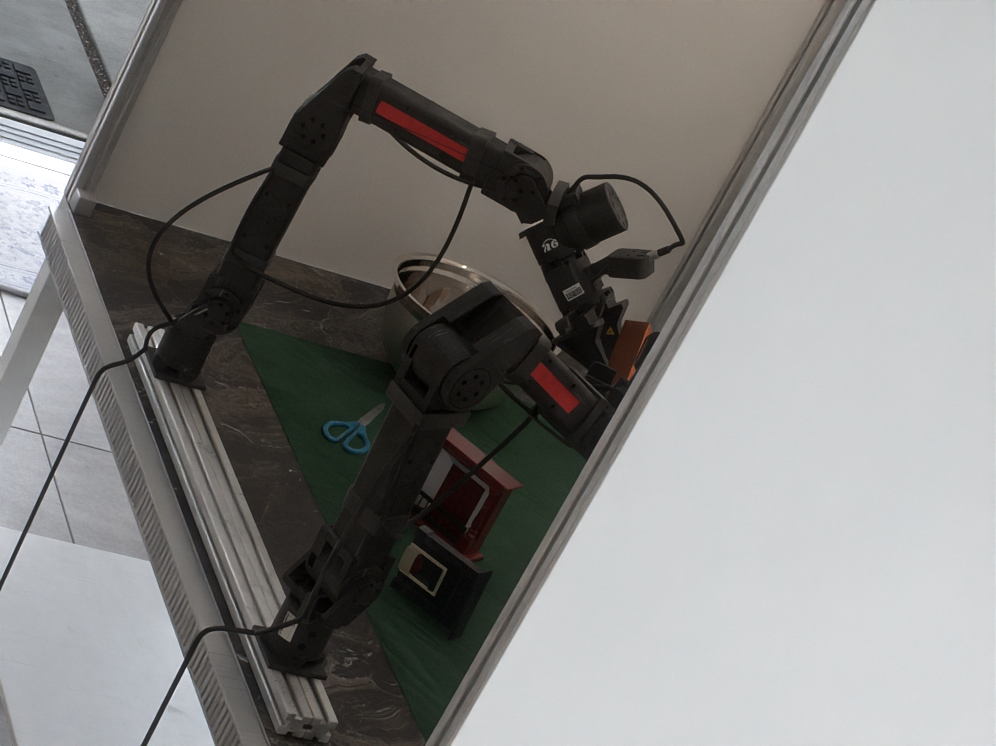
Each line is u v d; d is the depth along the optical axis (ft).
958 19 6.568
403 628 9.474
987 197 6.913
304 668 8.651
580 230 9.677
